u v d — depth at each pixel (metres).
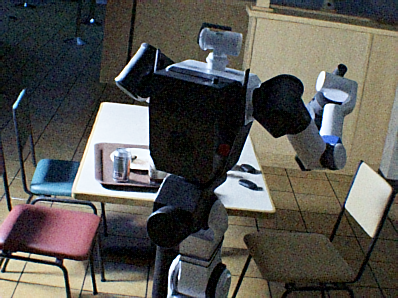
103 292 3.291
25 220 2.915
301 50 4.966
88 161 2.826
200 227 2.064
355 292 3.572
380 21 6.706
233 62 6.876
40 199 3.236
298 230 4.228
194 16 6.728
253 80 1.976
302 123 1.933
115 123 3.336
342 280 2.806
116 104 3.637
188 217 1.959
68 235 2.843
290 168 5.246
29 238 2.768
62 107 5.991
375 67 5.007
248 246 2.992
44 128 5.417
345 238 4.194
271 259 2.866
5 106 5.820
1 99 5.994
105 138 3.116
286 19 4.853
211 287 2.268
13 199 4.127
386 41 4.945
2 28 7.872
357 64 5.000
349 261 3.906
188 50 6.835
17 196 4.175
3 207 4.005
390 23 6.712
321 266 2.857
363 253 4.027
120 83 2.041
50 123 5.548
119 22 6.736
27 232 2.817
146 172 2.785
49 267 3.437
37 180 3.331
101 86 6.795
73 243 2.781
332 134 2.120
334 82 2.181
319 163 2.026
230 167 2.035
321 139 2.009
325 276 2.788
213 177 1.992
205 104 1.824
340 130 2.138
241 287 3.499
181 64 2.007
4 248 2.710
